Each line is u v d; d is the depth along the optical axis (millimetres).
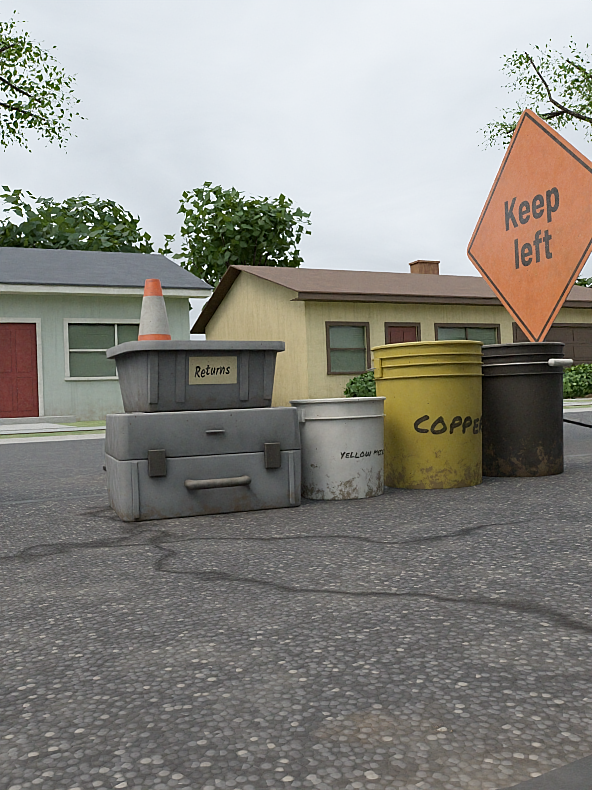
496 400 1940
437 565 955
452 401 1747
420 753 450
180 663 627
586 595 784
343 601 802
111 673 608
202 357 1517
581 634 658
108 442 1613
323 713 514
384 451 1844
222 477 1483
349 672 591
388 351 1797
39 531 1351
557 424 1948
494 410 1945
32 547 1193
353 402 1624
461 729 480
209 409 1540
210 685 574
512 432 1923
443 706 518
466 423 1764
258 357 1579
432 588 841
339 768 435
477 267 3438
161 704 541
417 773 426
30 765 452
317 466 1641
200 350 1514
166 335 2594
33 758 462
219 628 722
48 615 789
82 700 553
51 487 2132
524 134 3054
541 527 1192
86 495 1893
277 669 604
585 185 2711
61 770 445
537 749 448
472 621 711
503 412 1931
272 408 1531
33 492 2016
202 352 1516
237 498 1494
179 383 1497
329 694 548
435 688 550
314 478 1648
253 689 563
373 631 693
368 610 763
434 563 967
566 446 2931
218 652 651
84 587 910
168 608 801
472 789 405
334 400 1614
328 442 1627
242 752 461
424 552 1038
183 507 1454
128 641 691
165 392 1489
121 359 1585
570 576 868
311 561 1010
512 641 648
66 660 644
